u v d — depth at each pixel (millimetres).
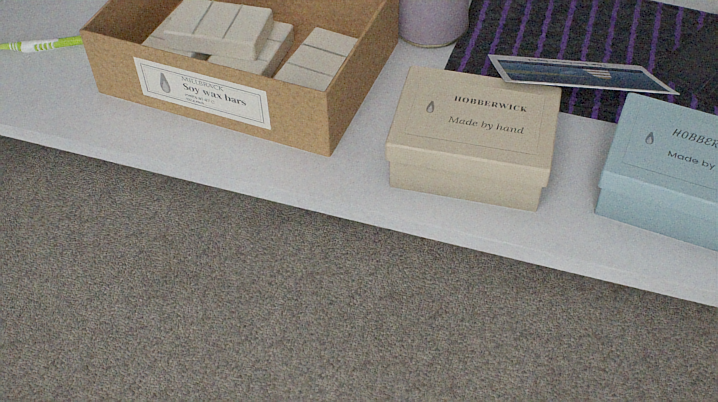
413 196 697
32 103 780
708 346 805
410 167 679
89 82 798
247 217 922
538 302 843
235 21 779
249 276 870
